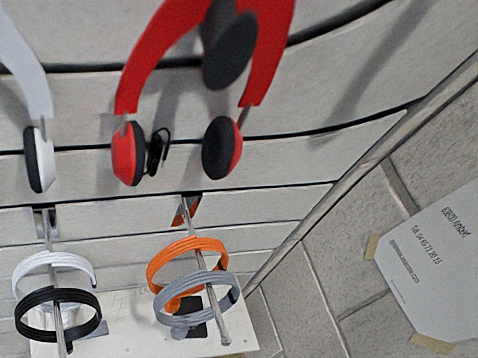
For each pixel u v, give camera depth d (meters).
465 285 0.524
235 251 0.773
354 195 0.651
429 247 0.551
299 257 0.819
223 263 0.641
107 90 0.390
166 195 0.578
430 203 0.552
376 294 0.632
